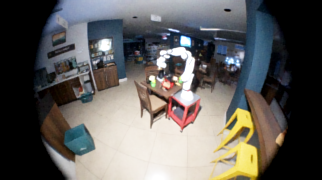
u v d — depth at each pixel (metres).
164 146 1.224
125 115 1.849
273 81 2.465
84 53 2.209
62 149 0.440
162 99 1.711
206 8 1.661
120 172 0.731
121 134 1.368
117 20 2.560
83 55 2.205
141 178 0.711
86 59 2.341
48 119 0.398
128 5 1.647
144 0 1.512
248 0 0.498
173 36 4.009
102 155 0.892
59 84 1.462
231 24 2.178
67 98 1.773
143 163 0.931
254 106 0.518
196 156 1.010
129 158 0.972
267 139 0.200
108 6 1.397
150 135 1.423
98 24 2.150
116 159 0.906
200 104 2.259
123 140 1.258
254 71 0.736
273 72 3.021
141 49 11.626
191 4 1.632
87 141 0.815
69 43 1.634
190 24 3.693
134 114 1.907
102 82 2.746
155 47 8.733
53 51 1.206
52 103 0.573
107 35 2.573
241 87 1.081
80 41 1.932
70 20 1.099
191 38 4.943
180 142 1.286
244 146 0.418
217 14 1.822
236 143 1.015
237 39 4.159
